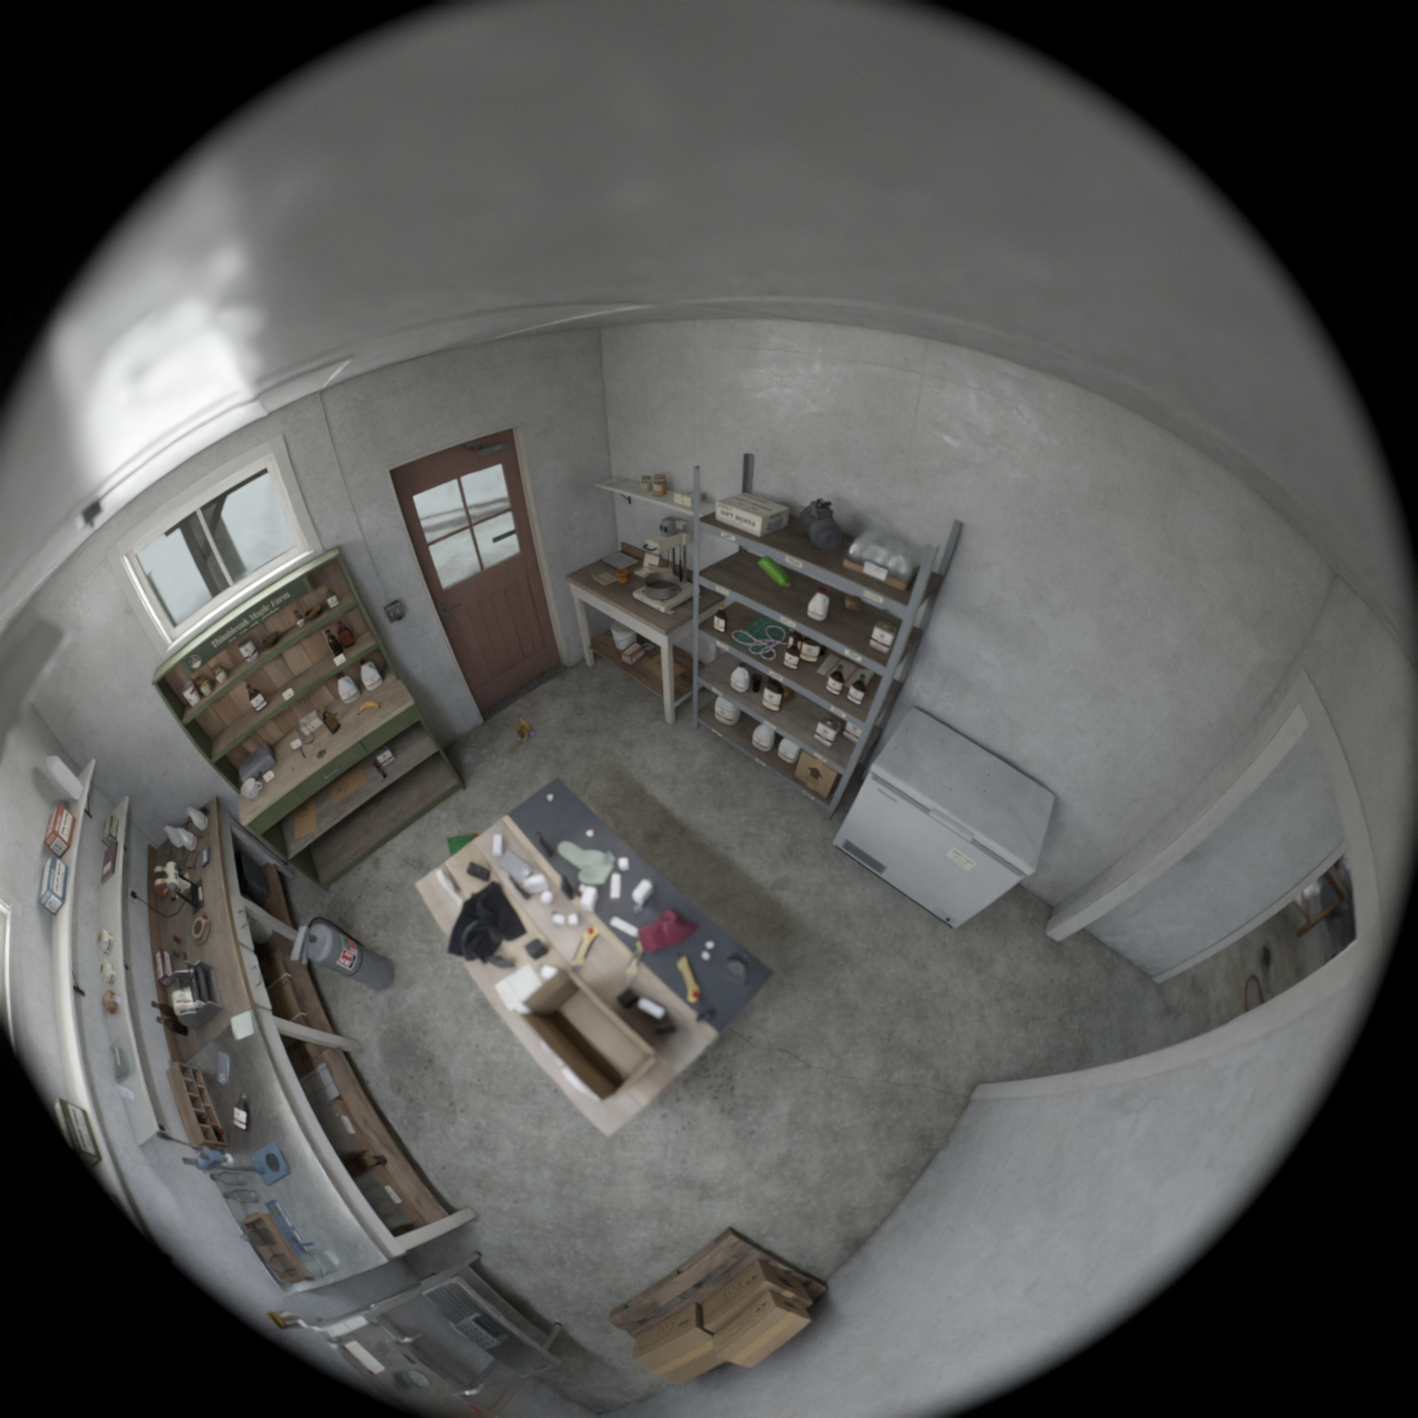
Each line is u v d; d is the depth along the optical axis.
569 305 0.868
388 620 2.348
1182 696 1.115
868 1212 1.110
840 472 1.886
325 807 2.221
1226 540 0.713
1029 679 1.717
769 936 2.224
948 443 1.443
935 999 1.879
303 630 1.816
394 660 2.506
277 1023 1.122
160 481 0.892
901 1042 1.745
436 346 1.295
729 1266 0.921
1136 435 0.839
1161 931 1.475
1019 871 1.595
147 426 0.229
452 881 1.553
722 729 3.088
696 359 1.997
